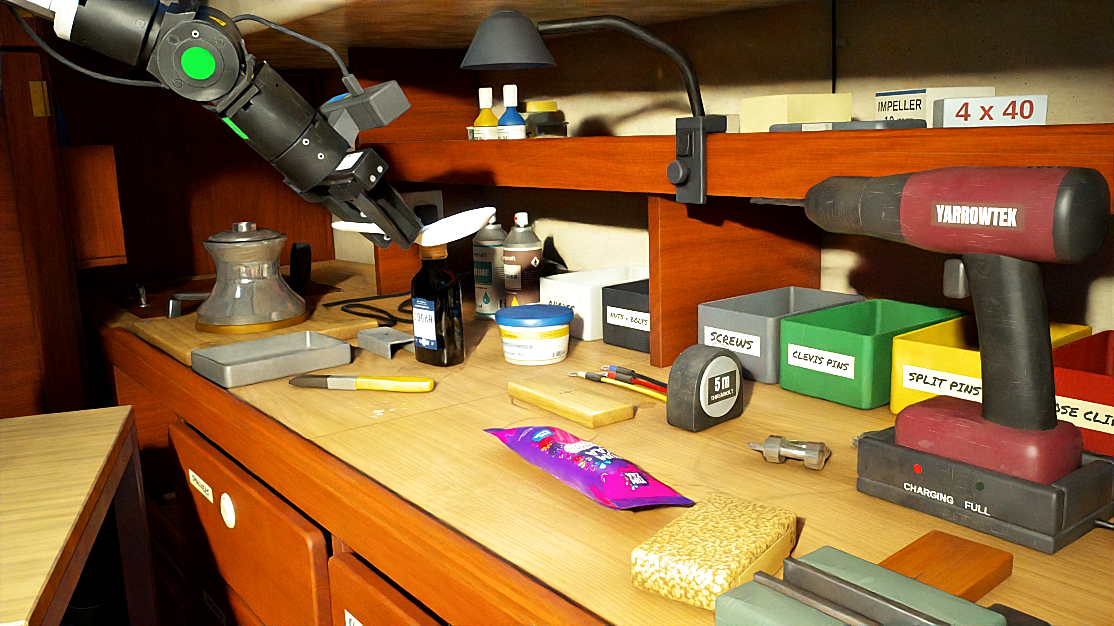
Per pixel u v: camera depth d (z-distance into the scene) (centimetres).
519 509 64.2
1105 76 88.6
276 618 79.6
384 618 60.8
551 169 107.6
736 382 81.0
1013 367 57.7
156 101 176.7
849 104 95.7
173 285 171.8
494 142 116.3
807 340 87.2
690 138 87.7
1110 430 67.0
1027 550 55.6
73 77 167.7
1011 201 55.3
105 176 130.2
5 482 72.3
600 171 100.6
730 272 105.0
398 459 75.0
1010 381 57.9
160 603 117.8
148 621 94.6
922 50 101.6
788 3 112.4
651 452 74.6
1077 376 68.3
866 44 106.5
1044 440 56.5
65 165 127.0
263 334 116.6
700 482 67.9
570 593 52.3
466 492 67.6
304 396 94.4
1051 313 95.6
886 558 52.2
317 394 95.0
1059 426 58.4
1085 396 68.1
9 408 124.9
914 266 106.2
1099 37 88.5
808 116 93.5
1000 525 56.9
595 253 145.3
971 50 97.7
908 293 107.2
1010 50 94.7
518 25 80.5
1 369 123.7
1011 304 57.3
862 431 77.9
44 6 64.8
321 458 71.8
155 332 120.2
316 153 74.2
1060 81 91.7
